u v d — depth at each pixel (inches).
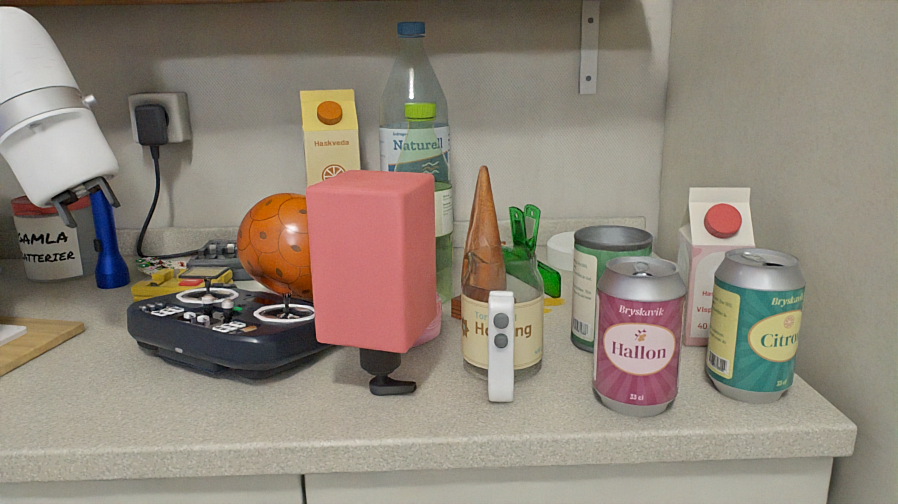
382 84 37.29
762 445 20.00
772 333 20.34
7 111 20.83
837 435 19.99
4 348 25.38
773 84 25.83
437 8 36.33
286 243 25.79
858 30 20.68
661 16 36.78
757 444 19.99
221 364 22.57
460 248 39.25
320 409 21.42
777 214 25.76
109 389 22.99
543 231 39.13
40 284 34.15
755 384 20.84
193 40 36.39
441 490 20.90
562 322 28.07
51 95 21.31
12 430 20.50
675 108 36.10
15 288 33.60
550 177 38.94
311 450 19.61
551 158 38.65
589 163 38.80
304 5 36.09
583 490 21.05
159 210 38.78
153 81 36.89
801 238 24.14
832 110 22.11
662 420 20.41
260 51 36.64
